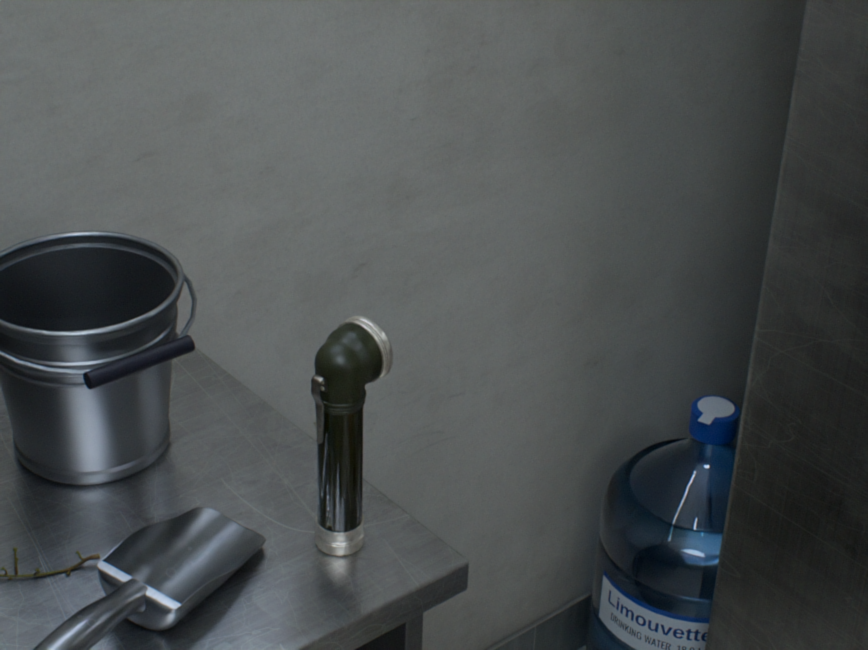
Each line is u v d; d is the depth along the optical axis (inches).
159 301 52.92
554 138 75.05
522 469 84.44
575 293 81.06
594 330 83.43
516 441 83.06
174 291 49.90
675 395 91.06
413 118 68.58
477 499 82.97
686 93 80.12
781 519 72.91
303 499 51.32
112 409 49.98
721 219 86.71
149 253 52.80
